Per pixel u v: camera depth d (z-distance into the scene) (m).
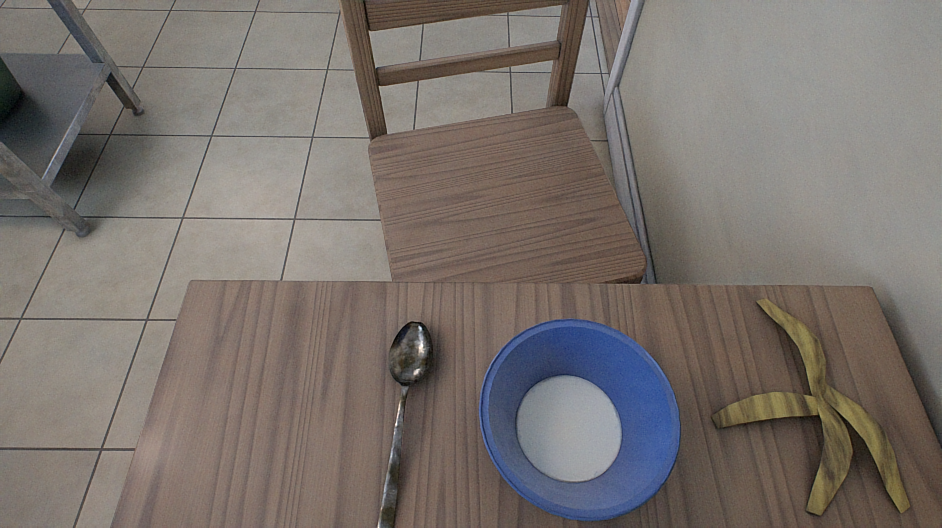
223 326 0.496
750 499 0.427
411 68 0.918
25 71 1.454
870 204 0.569
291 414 0.456
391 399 0.464
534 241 0.897
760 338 0.498
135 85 1.718
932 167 0.493
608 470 0.419
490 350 0.488
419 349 0.484
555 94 1.046
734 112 0.868
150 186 1.509
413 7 0.824
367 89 0.926
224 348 0.485
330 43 1.839
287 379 0.471
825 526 0.418
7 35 1.835
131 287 1.344
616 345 0.429
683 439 0.450
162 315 1.306
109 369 1.234
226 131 1.621
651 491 0.368
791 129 0.712
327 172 1.545
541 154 0.997
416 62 0.921
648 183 1.290
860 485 0.433
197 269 1.373
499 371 0.414
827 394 0.467
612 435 0.436
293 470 0.433
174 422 0.451
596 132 1.643
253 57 1.796
